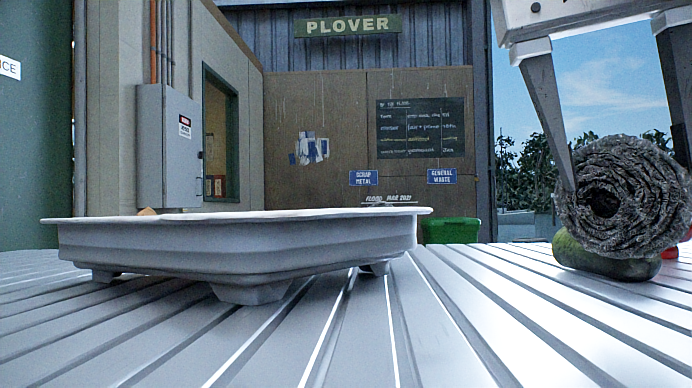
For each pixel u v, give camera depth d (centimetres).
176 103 239.4
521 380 20.5
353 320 32.1
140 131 227.5
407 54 510.0
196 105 266.6
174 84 262.6
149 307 37.8
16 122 181.0
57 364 23.8
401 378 24.3
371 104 488.0
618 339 28.2
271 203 490.9
